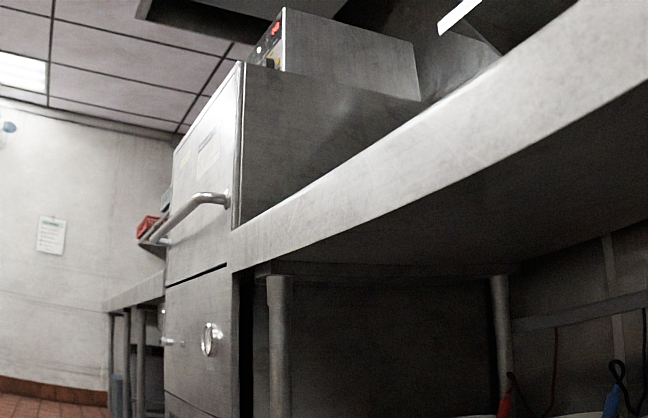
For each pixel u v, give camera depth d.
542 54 0.404
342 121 1.327
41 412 2.492
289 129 1.243
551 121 0.380
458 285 1.236
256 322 0.974
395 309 1.125
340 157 1.270
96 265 3.787
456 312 1.192
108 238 3.947
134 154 4.425
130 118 4.431
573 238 0.959
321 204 0.701
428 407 1.021
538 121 0.393
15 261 3.467
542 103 0.393
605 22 0.347
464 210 0.644
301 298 1.044
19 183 3.793
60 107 4.242
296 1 2.288
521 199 0.619
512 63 0.436
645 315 0.847
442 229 0.740
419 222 0.688
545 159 0.487
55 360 3.217
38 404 2.747
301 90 1.316
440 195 0.573
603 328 0.935
